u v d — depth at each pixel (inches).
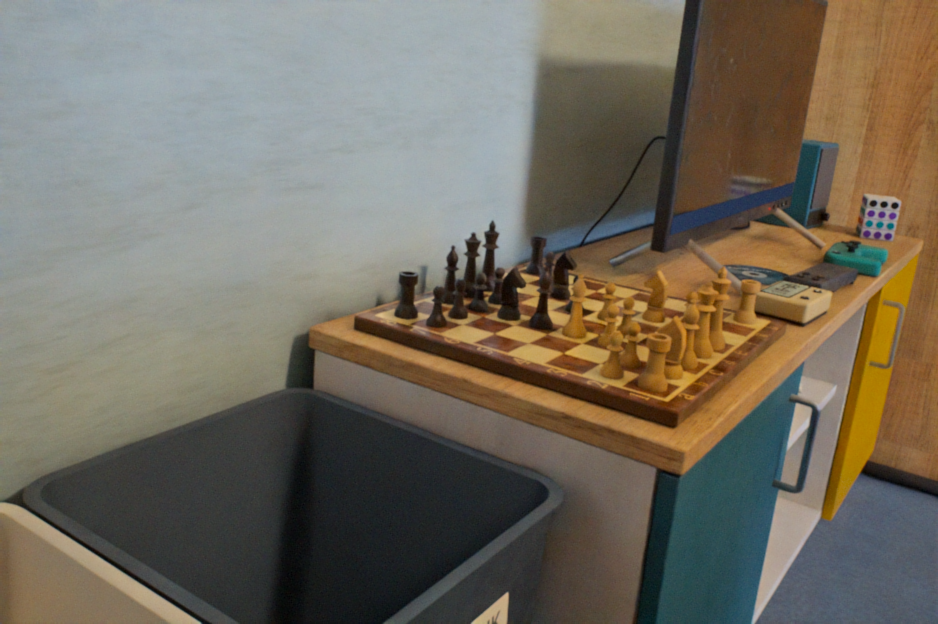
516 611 28.06
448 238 44.11
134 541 29.89
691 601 32.25
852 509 70.28
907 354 74.08
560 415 29.39
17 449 27.09
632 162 60.82
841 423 58.89
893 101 70.99
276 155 33.22
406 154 39.76
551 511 27.43
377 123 37.62
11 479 27.16
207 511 32.43
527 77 46.87
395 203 39.91
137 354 30.01
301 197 34.84
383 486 33.50
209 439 31.84
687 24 41.61
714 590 35.03
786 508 60.76
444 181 42.70
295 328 36.28
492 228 40.13
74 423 28.57
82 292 27.72
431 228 42.69
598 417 28.92
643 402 28.95
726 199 50.95
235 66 30.68
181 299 31.04
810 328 41.17
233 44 30.40
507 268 45.38
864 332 56.83
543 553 28.84
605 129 56.12
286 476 35.60
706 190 47.67
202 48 29.38
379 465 33.45
